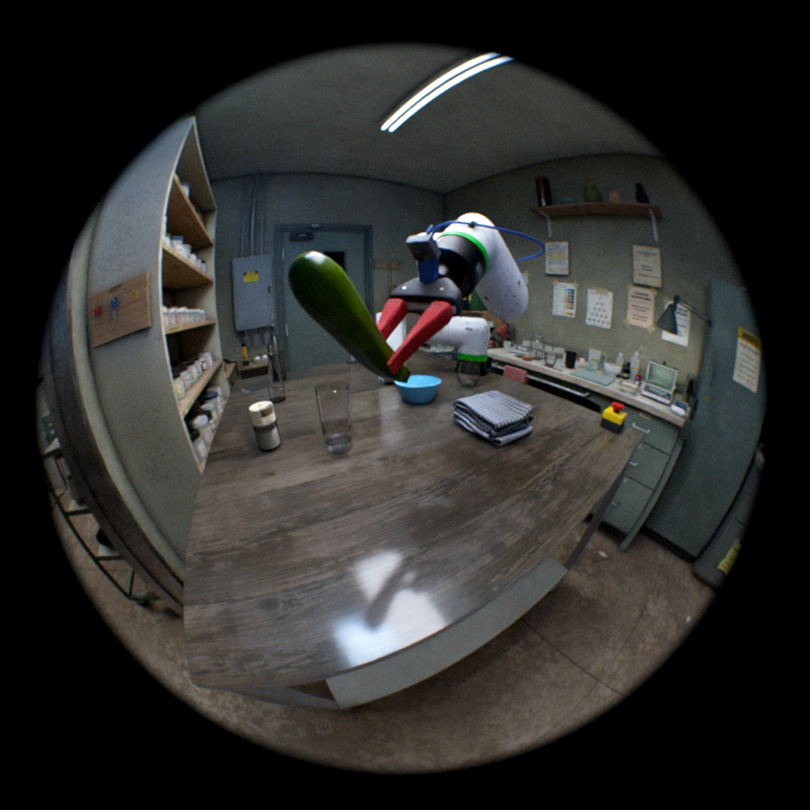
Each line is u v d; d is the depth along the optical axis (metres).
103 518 0.308
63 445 0.208
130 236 0.269
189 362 0.781
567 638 0.659
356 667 0.172
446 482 0.467
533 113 0.665
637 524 0.934
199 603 0.194
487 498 0.419
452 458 0.540
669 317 0.779
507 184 1.691
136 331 0.382
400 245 2.454
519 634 0.755
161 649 0.390
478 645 0.604
